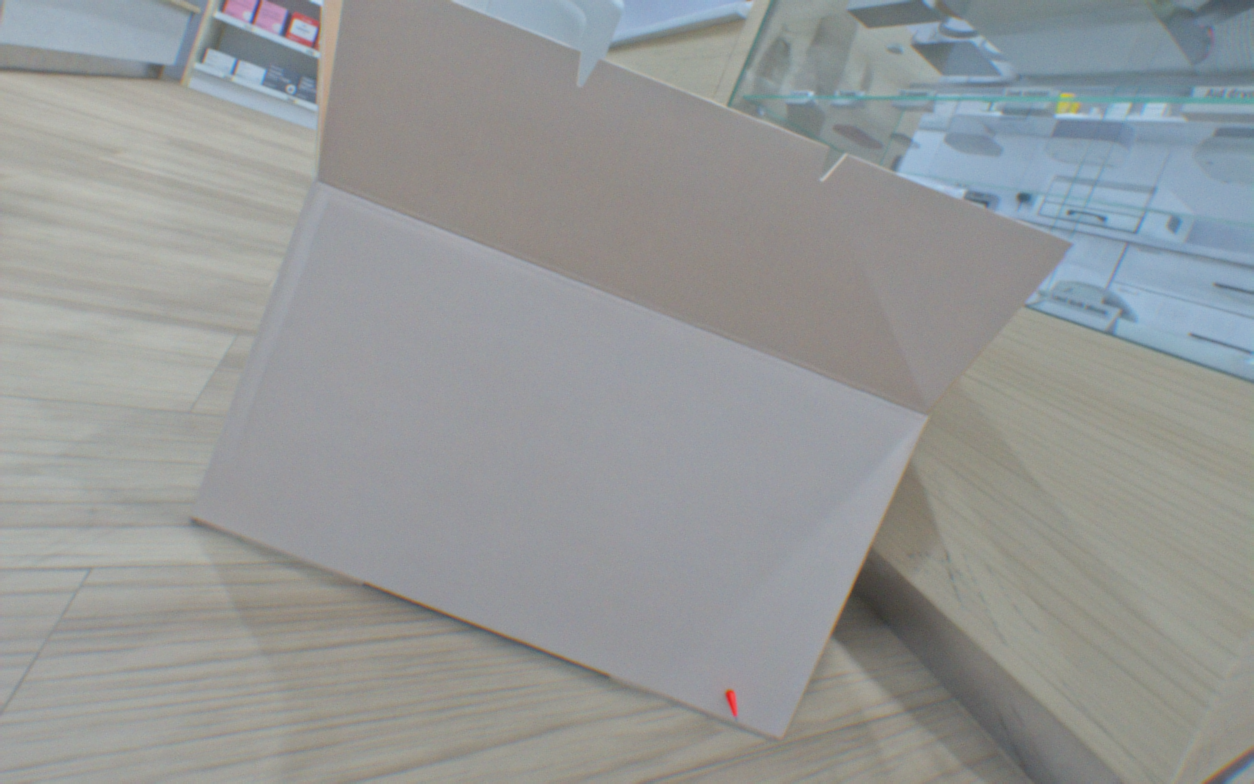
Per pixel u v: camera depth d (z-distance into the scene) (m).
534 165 0.346
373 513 0.388
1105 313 0.532
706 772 0.355
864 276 0.343
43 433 0.417
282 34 3.020
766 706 0.393
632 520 0.385
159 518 0.384
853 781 0.389
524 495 0.385
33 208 0.783
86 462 0.406
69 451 0.410
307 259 0.377
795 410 0.379
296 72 3.098
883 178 0.318
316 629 0.350
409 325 0.379
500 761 0.316
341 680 0.326
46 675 0.276
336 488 0.387
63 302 0.590
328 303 0.379
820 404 0.378
